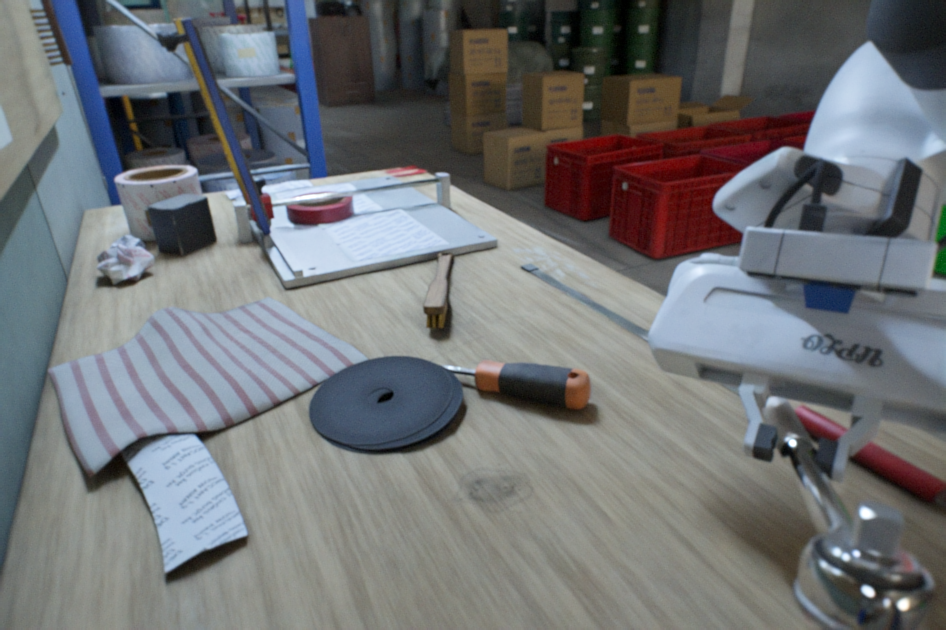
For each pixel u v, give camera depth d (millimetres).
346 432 499
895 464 431
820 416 480
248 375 565
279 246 849
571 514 418
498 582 370
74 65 1488
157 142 3494
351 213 996
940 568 371
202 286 788
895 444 475
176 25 851
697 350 395
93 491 451
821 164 347
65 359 628
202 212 908
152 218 879
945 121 358
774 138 4117
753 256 352
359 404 530
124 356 622
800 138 3858
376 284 779
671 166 3412
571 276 785
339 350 622
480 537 402
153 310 728
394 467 466
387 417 511
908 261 311
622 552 388
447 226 939
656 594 360
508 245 894
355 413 519
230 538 398
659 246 3082
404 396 534
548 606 355
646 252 3153
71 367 604
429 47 9141
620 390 551
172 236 879
